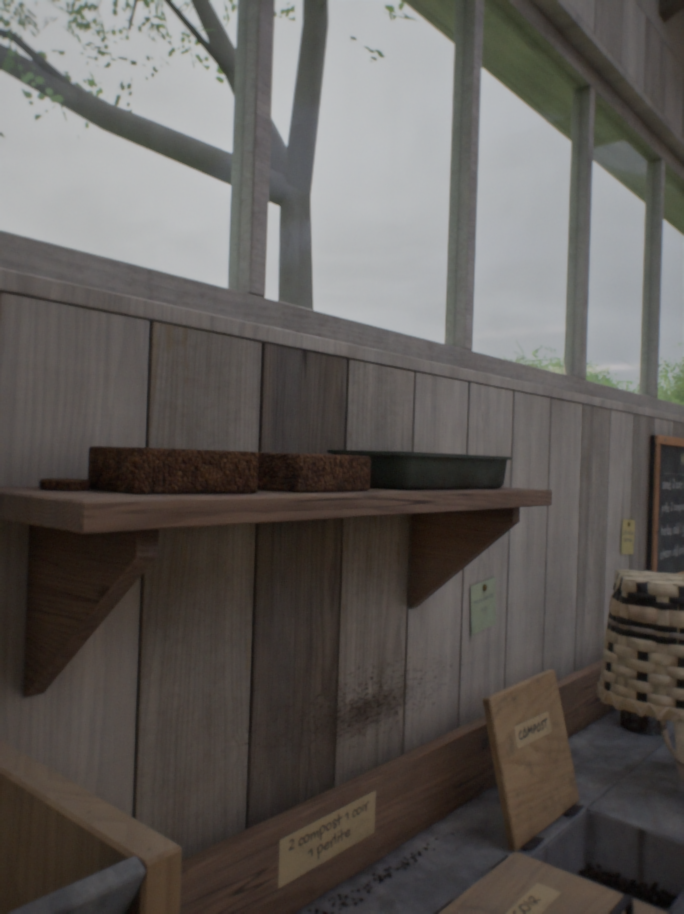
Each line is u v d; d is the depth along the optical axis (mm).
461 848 919
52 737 613
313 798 824
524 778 957
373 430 931
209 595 736
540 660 1306
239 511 539
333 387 871
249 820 784
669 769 1184
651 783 1129
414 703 1012
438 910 769
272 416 797
